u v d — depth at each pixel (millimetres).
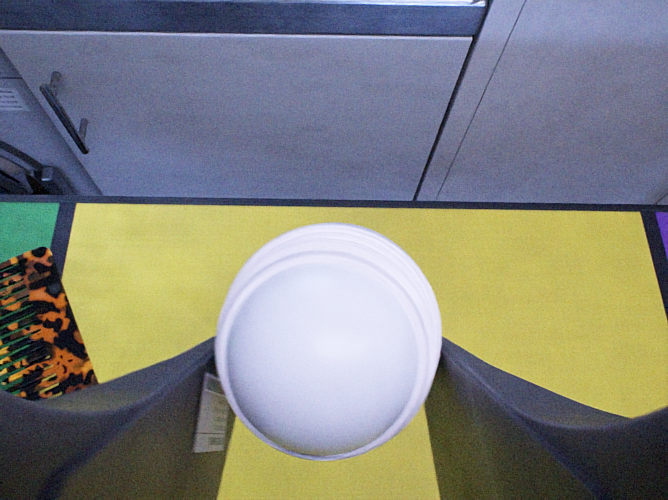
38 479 52
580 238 504
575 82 743
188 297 464
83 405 71
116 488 68
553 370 455
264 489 409
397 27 639
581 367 457
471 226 503
